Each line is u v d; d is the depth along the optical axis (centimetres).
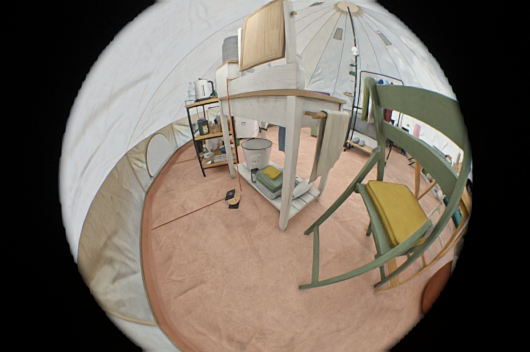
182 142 189.3
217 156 133.8
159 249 59.6
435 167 8.9
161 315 22.7
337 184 114.0
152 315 17.3
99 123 10.0
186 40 26.3
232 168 118.2
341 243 66.3
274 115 46.0
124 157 59.2
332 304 37.7
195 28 20.9
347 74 213.5
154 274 44.1
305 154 166.7
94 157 13.3
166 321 21.7
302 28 109.8
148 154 97.7
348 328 22.6
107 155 25.4
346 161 152.9
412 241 12.3
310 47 165.2
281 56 27.8
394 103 18.3
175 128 165.3
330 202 95.7
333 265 55.8
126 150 60.8
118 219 36.3
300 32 121.7
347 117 46.8
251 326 32.3
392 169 139.0
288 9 13.8
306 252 64.9
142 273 34.7
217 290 46.8
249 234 76.3
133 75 14.2
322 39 136.0
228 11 20.9
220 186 115.4
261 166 105.7
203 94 88.2
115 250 23.1
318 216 85.6
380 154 35.0
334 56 175.7
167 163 143.0
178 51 31.0
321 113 35.4
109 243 20.8
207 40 50.4
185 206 94.0
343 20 65.8
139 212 66.0
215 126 135.7
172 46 21.4
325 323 29.7
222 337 25.0
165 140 136.5
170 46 20.1
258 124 230.4
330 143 47.4
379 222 28.1
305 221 83.0
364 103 114.9
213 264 58.9
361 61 148.5
